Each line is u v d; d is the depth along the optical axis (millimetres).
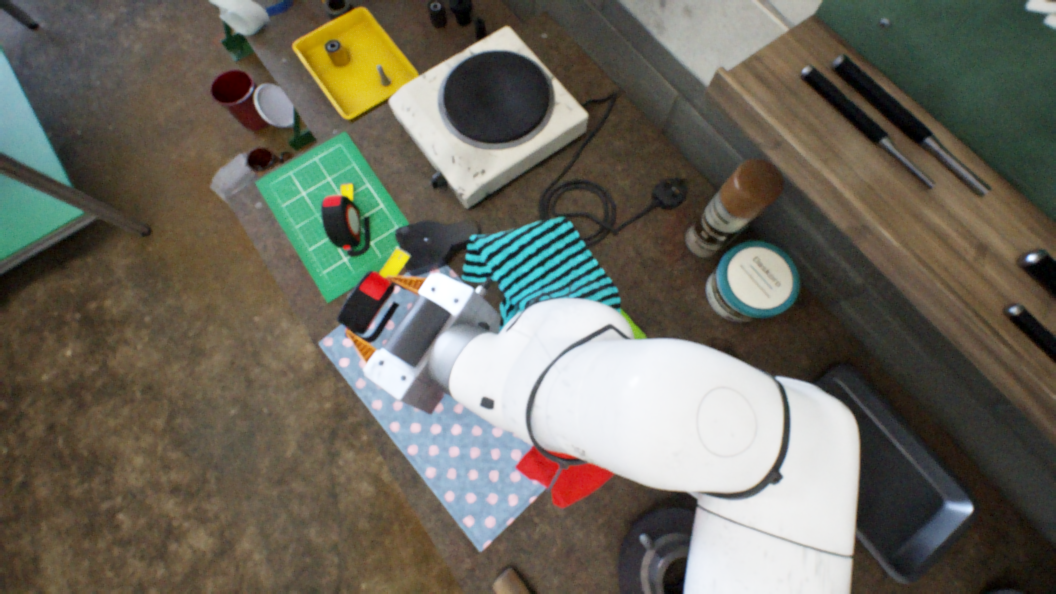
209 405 1548
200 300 1652
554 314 356
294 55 980
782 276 650
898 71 403
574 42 867
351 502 1463
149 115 1874
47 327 1623
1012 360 327
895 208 376
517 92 746
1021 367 325
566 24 864
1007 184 382
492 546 624
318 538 1434
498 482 643
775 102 405
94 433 1521
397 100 765
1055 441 337
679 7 614
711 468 206
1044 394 322
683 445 202
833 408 243
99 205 1520
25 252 1481
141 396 1556
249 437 1519
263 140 1842
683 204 771
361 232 753
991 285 357
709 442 203
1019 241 367
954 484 617
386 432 666
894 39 391
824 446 229
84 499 1464
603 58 829
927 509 635
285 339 1612
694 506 639
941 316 354
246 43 1972
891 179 383
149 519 1448
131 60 1952
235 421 1533
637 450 209
